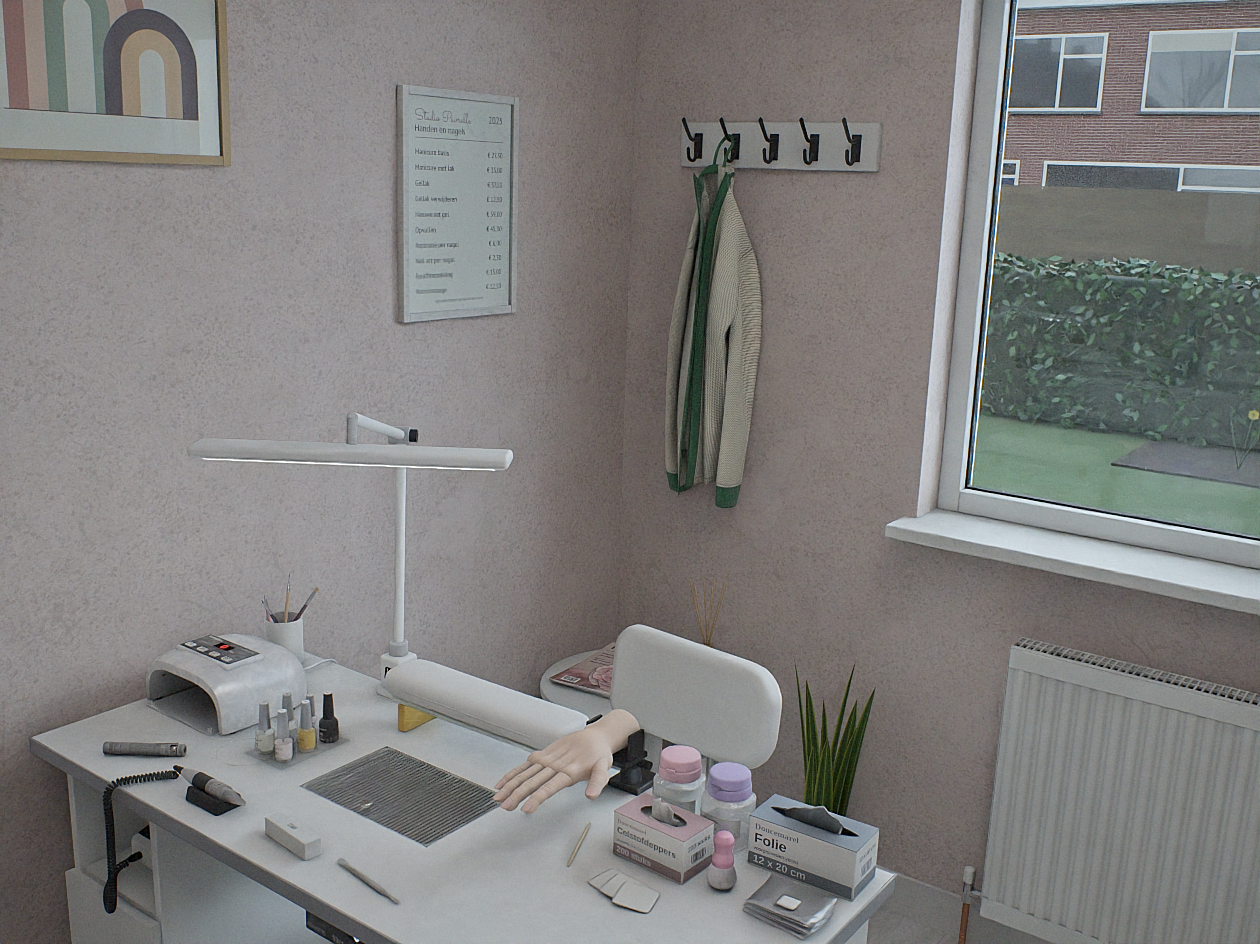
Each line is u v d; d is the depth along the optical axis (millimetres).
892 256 2593
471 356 2602
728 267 2686
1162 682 2310
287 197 2155
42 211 1804
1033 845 2514
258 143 2088
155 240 1961
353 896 1483
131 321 1951
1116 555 2425
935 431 2665
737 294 2689
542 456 2849
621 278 2985
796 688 2915
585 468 2991
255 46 2052
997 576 2570
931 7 2455
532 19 2585
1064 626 2502
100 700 2014
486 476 2703
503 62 2536
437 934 1414
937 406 2651
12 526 1845
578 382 2914
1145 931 2404
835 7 2576
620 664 2379
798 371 2772
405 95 2313
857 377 2687
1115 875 2420
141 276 1952
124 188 1903
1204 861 2311
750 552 2929
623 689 2377
